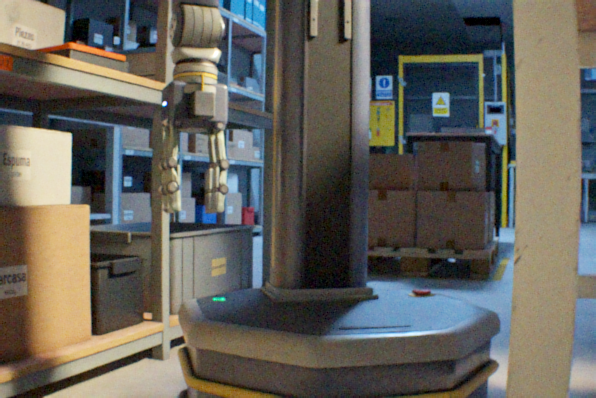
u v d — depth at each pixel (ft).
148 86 5.433
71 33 14.707
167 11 5.701
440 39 37.878
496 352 6.147
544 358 1.622
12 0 5.194
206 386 3.073
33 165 4.526
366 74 3.900
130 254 6.221
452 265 13.709
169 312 6.099
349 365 2.824
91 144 14.550
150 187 17.321
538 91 1.626
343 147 3.846
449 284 10.877
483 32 35.593
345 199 3.853
